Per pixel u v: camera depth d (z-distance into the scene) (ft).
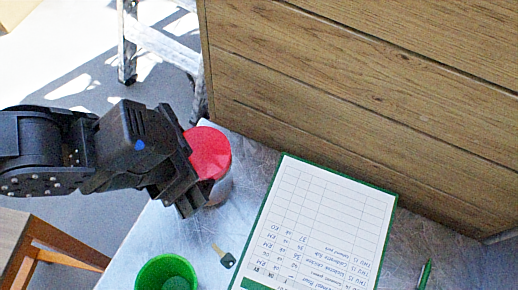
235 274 2.059
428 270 2.103
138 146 1.205
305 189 2.286
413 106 1.776
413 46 1.493
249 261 2.086
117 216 5.040
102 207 5.080
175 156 1.596
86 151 1.246
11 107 1.204
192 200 1.702
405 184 2.400
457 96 1.606
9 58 6.009
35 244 4.827
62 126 1.307
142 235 2.129
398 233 2.219
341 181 2.321
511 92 1.487
